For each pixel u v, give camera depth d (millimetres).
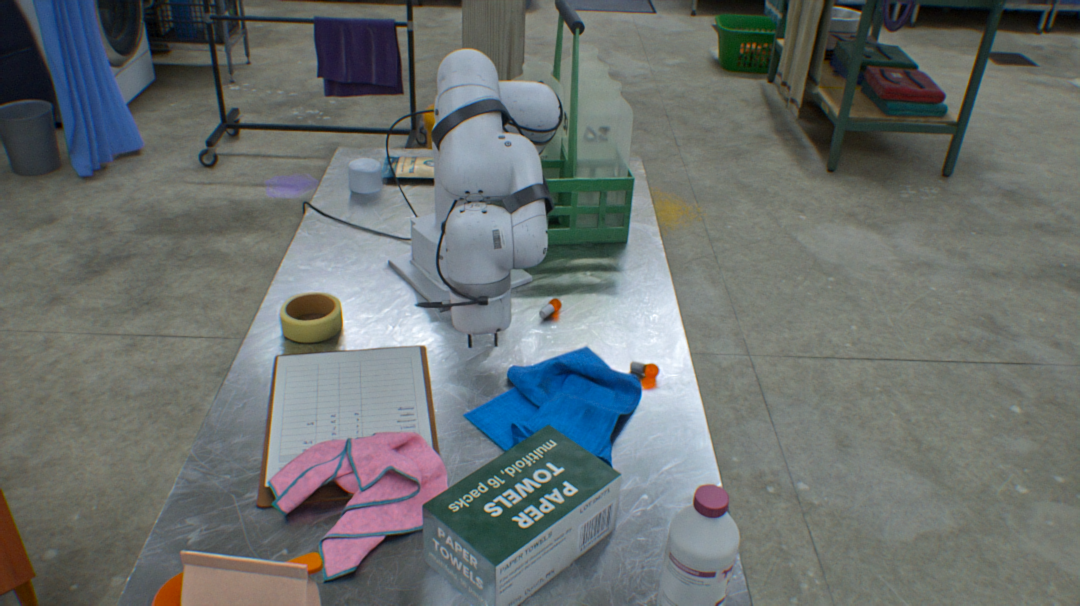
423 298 1492
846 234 3721
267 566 744
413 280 1517
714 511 869
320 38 3897
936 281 3419
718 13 6728
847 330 3101
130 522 2219
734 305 3209
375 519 1053
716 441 2576
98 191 3764
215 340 2891
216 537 1034
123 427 2516
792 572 2176
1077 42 6519
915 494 2424
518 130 1143
